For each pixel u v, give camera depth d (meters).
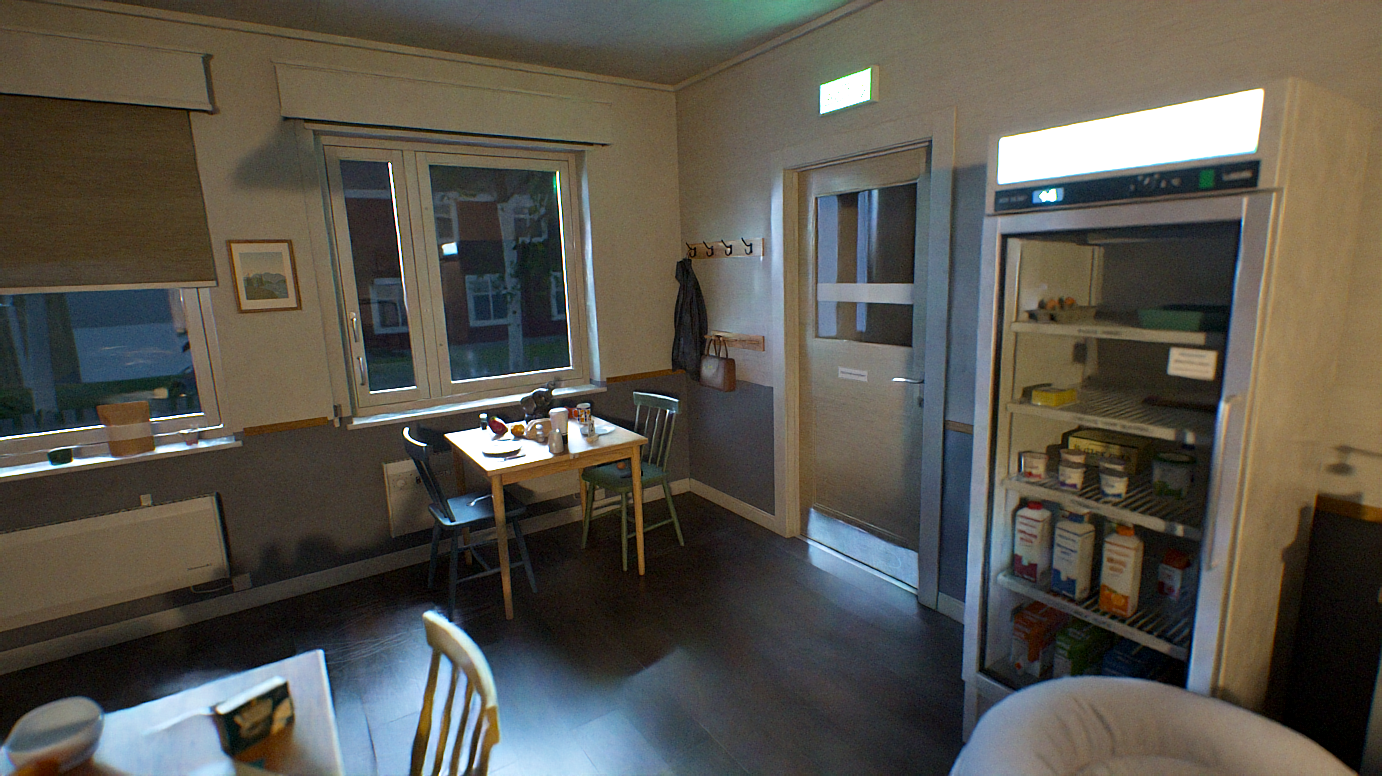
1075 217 1.555
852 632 2.763
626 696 2.401
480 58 3.375
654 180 4.088
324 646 2.793
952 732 2.164
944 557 2.847
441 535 3.628
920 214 2.806
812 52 3.094
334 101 2.972
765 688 2.419
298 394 3.143
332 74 2.954
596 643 2.746
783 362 3.546
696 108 3.923
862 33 2.840
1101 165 1.493
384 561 3.462
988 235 1.744
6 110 2.446
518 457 2.942
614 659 2.630
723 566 3.406
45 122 2.508
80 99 2.503
